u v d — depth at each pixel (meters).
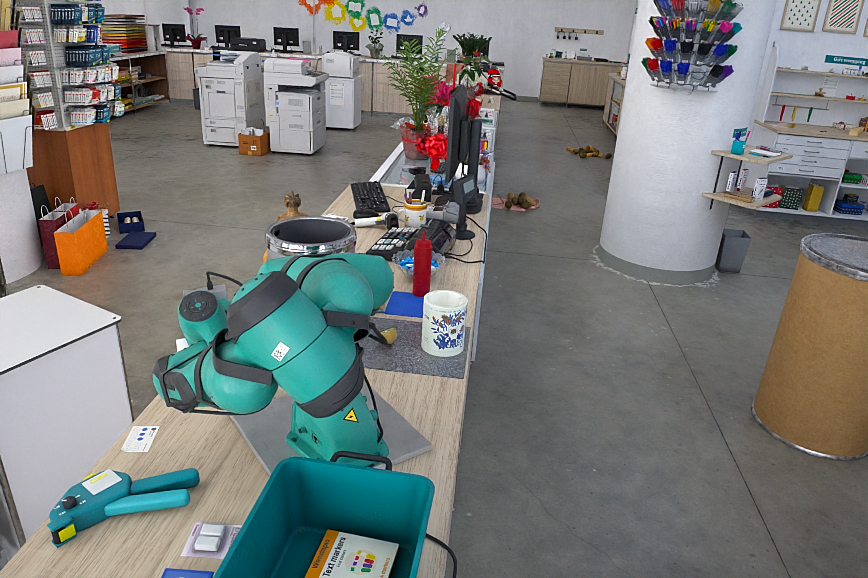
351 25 13.421
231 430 1.324
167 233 5.083
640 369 3.504
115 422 1.994
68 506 1.034
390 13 13.232
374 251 2.238
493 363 3.486
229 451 1.262
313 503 1.065
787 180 6.775
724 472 2.727
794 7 6.115
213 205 5.814
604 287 4.534
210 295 1.176
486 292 4.348
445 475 1.233
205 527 1.059
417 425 1.375
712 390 3.338
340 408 0.858
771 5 3.995
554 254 5.095
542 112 12.244
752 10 3.919
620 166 4.665
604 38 12.917
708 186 4.375
